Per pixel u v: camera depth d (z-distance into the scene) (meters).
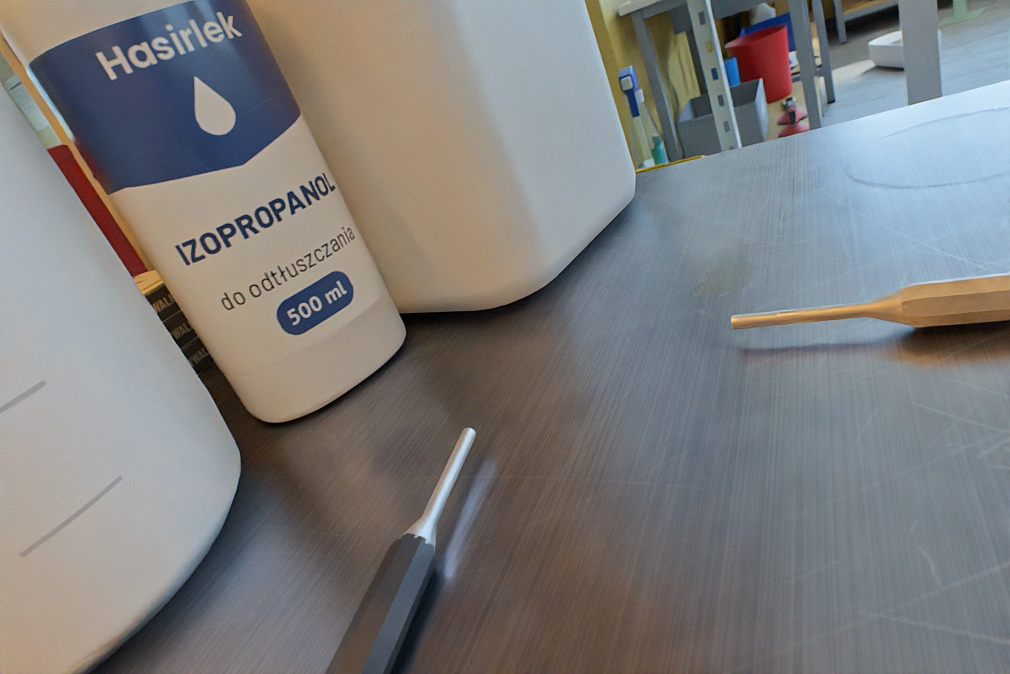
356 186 0.262
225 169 0.213
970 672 0.090
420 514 0.169
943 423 0.130
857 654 0.098
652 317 0.215
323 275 0.238
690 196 0.303
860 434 0.136
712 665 0.105
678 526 0.133
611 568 0.130
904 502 0.118
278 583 0.165
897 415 0.137
